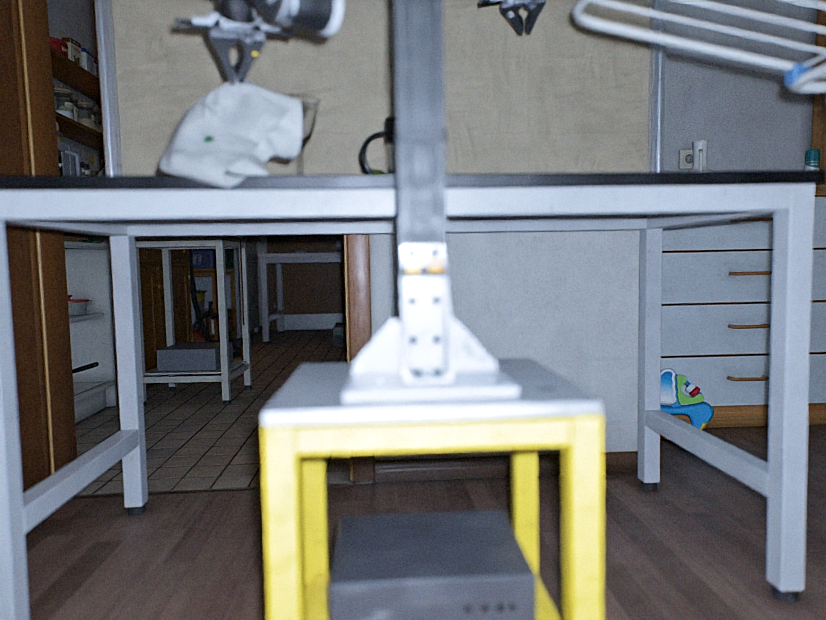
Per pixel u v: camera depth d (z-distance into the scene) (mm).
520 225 1605
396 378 769
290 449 652
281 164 1602
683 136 2644
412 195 791
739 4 2617
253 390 3145
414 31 767
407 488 1728
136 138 1573
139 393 1581
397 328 794
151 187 984
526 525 970
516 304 1781
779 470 1126
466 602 739
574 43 1638
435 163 790
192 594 1193
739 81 2641
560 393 712
